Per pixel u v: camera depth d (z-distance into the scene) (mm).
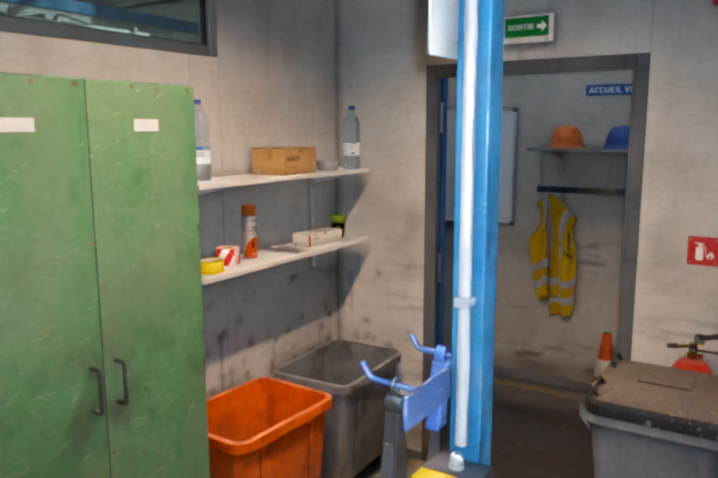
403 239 3504
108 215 1893
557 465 3573
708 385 2278
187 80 2691
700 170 2724
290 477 2782
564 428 4013
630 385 2273
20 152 1659
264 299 3218
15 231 1665
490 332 794
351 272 3708
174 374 2157
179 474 2213
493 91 739
